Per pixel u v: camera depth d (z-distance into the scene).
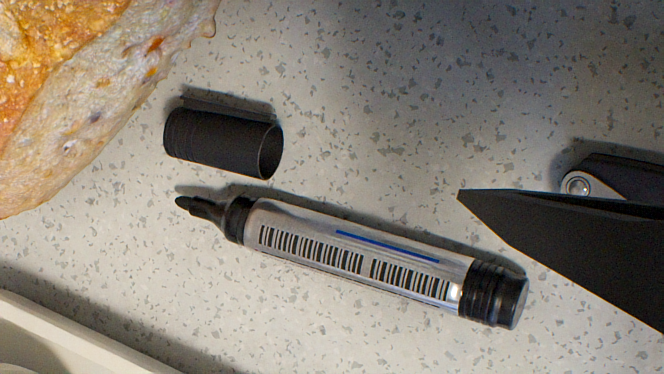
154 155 0.417
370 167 0.380
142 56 0.359
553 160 0.350
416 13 0.357
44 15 0.335
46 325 0.425
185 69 0.401
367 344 0.399
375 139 0.376
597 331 0.359
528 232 0.150
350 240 0.372
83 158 0.388
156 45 0.358
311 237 0.377
